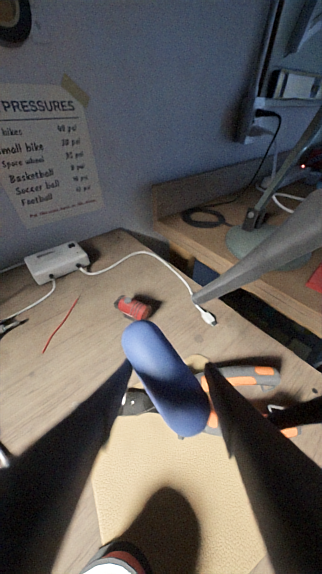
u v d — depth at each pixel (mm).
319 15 537
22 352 256
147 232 585
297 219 117
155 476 172
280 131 751
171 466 176
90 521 155
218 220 530
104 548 142
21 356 253
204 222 515
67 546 146
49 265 342
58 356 253
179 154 508
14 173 319
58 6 258
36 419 203
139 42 332
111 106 355
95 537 149
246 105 537
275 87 548
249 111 538
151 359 86
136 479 170
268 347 265
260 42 483
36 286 346
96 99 336
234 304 1180
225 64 455
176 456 181
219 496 163
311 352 1000
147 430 195
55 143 332
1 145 292
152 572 135
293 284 356
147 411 200
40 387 226
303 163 976
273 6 432
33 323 289
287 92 605
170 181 503
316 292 342
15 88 271
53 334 276
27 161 321
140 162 450
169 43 361
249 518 155
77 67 300
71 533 150
